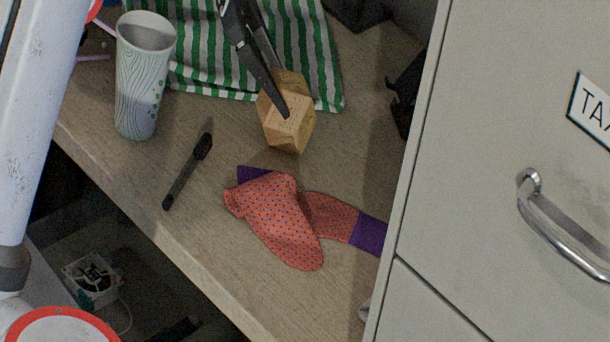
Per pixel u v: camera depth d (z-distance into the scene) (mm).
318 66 1987
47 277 1648
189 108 1872
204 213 1725
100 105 1830
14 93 1235
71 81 1853
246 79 1933
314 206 1782
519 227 1239
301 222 1732
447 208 1291
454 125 1264
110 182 1736
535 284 1241
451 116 1264
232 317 1637
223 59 1957
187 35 1964
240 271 1665
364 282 1705
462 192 1275
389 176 1871
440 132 1276
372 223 1786
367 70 2042
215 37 1979
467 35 1231
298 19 2052
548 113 1191
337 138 1904
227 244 1694
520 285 1253
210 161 1802
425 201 1307
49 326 1260
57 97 1264
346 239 1751
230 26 1724
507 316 1271
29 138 1252
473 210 1270
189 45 1958
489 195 1254
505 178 1238
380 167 1881
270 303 1638
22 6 1224
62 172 2858
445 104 1265
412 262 1334
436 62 1264
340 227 1765
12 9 1189
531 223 1175
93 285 2429
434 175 1292
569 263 1210
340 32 2100
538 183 1211
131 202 1717
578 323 1218
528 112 1205
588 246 1193
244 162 1817
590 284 1200
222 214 1732
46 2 1224
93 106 1825
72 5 1238
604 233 1178
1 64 1195
